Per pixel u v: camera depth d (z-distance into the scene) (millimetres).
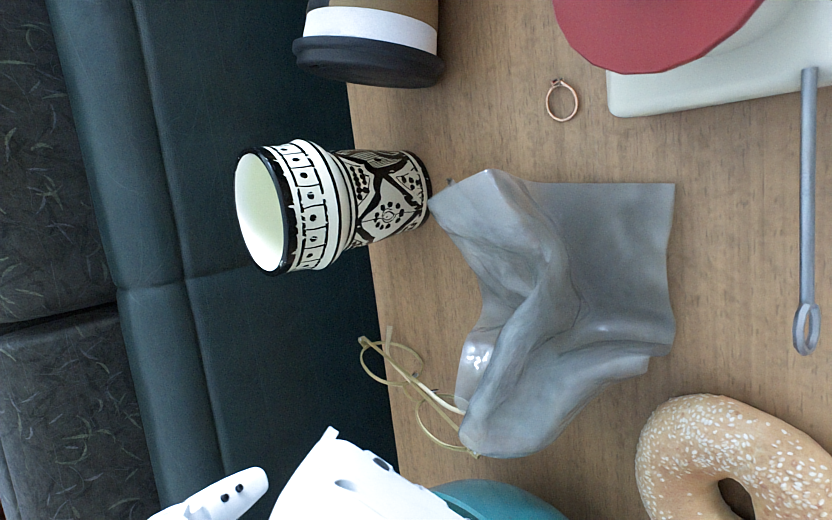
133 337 395
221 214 417
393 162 345
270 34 446
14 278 385
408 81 307
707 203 219
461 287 356
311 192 295
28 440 402
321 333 495
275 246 349
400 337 429
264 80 442
